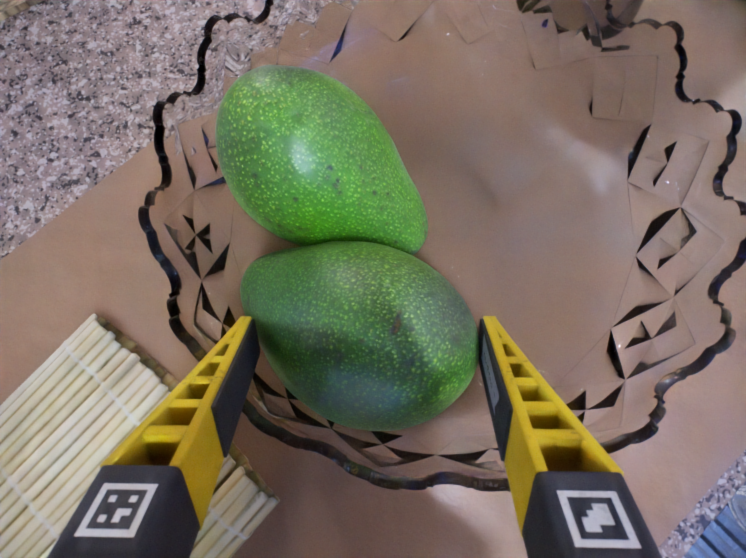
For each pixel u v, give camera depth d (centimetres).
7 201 24.6
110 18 27.4
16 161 25.2
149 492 10.4
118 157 25.2
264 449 21.5
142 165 25.0
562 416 12.2
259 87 17.0
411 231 19.5
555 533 9.5
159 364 22.4
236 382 14.8
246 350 15.8
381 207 18.4
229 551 19.8
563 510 9.8
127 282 23.5
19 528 19.9
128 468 11.0
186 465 11.3
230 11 27.5
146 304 23.2
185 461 11.3
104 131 25.6
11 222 24.3
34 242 24.0
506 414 12.8
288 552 20.5
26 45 27.0
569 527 9.4
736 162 24.9
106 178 24.8
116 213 24.4
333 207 17.7
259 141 16.9
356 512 20.9
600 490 10.1
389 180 18.5
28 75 26.5
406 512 20.9
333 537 20.6
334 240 18.9
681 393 22.1
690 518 20.9
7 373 22.4
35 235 24.1
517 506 12.1
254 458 21.4
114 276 23.5
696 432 21.7
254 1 27.7
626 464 21.3
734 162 24.9
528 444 11.3
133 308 23.1
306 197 17.4
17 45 27.0
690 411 21.9
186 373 22.3
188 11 27.5
